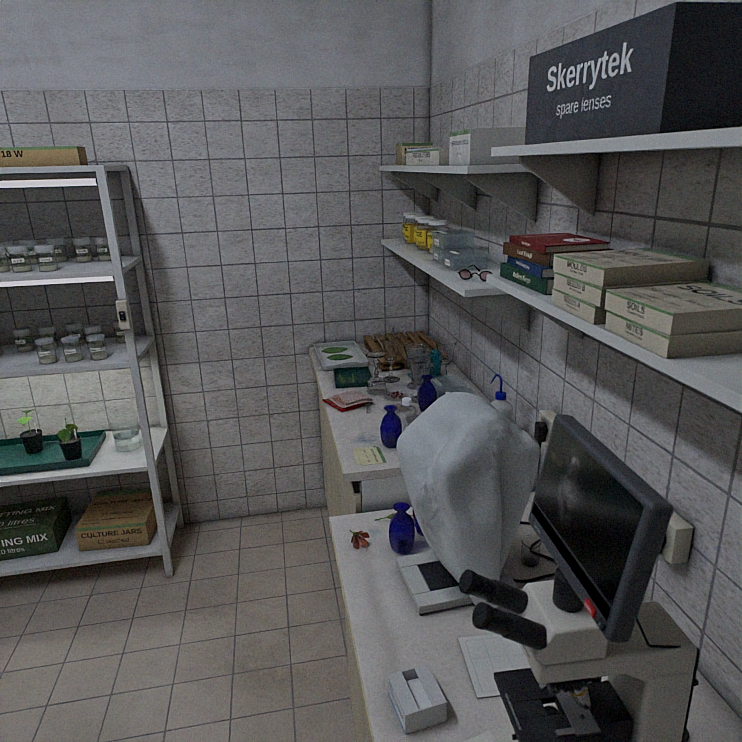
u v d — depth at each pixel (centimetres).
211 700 205.5
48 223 250.9
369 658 121.5
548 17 154.6
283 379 291.3
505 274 144.0
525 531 161.0
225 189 258.8
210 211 260.6
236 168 256.9
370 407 214.6
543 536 83.6
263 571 269.3
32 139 240.1
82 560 258.4
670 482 120.2
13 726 198.8
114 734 194.6
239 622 239.8
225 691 208.8
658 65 82.4
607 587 67.5
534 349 177.4
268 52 245.7
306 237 271.5
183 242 262.9
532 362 179.5
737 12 80.4
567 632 75.2
